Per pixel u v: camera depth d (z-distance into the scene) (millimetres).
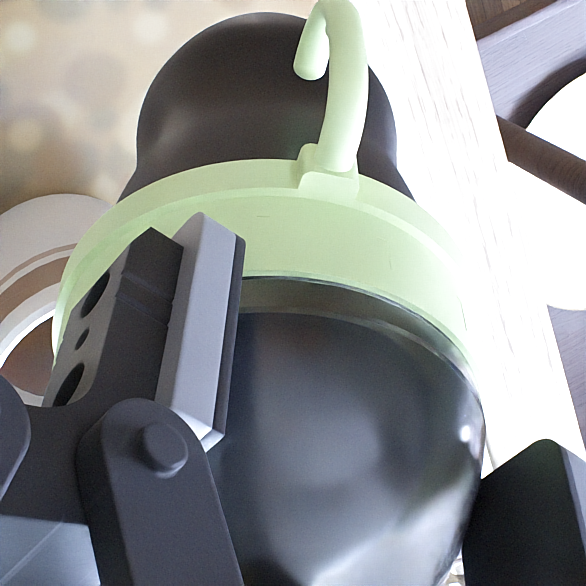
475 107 439
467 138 444
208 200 155
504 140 833
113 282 118
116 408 95
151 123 204
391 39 412
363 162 175
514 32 1018
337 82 151
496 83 1060
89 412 100
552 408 528
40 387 384
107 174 394
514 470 158
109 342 108
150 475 93
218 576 90
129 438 94
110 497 89
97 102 381
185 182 158
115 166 394
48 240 341
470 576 153
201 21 383
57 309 170
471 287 170
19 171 381
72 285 167
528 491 153
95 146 388
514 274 483
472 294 170
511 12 1038
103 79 379
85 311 124
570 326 1234
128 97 385
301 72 187
